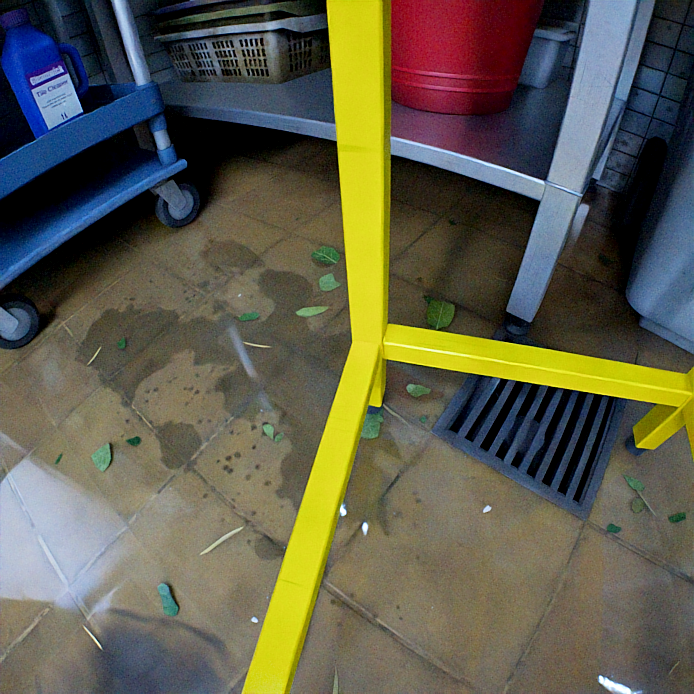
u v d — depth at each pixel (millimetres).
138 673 268
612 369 306
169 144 581
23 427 440
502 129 434
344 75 171
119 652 278
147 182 575
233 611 312
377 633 299
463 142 402
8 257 465
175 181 654
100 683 257
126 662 273
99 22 559
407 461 406
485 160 371
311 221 701
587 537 337
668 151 475
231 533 356
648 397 303
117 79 662
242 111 527
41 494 380
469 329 519
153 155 642
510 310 483
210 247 669
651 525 334
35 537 346
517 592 312
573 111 278
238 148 970
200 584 327
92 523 362
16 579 312
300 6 525
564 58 646
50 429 439
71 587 315
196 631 298
